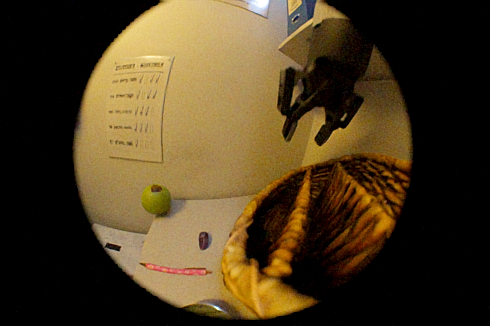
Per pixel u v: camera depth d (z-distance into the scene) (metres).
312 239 0.120
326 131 0.119
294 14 0.092
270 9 0.143
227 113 0.240
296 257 0.110
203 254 0.115
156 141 0.191
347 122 0.094
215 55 0.178
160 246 0.098
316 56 0.055
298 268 0.087
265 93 0.257
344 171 0.135
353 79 0.055
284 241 0.058
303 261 0.093
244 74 0.220
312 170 0.250
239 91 0.232
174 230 0.145
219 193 0.305
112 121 0.121
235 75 0.214
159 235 0.118
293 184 0.288
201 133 0.232
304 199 0.116
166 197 0.171
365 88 0.137
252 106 0.257
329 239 0.078
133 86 0.125
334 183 0.162
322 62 0.057
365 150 0.167
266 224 0.190
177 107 0.191
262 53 0.212
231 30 0.159
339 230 0.070
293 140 0.354
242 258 0.050
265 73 0.237
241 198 0.305
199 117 0.218
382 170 0.067
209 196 0.295
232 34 0.165
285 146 0.346
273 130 0.305
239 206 0.267
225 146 0.265
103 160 0.125
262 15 0.151
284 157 0.362
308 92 0.087
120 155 0.153
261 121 0.281
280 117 0.300
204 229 0.172
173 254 0.095
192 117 0.212
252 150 0.299
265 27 0.177
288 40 0.141
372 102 0.128
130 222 0.198
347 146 0.227
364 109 0.158
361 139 0.179
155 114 0.173
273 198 0.241
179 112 0.197
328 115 0.112
